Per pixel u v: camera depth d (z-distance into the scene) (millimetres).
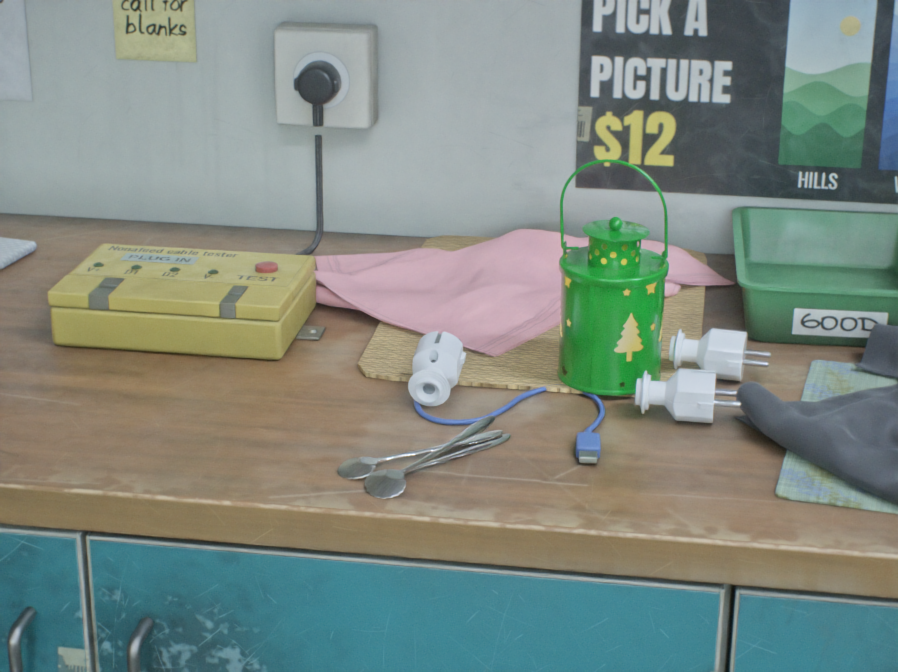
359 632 1127
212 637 1146
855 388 1277
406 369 1300
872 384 1285
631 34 1503
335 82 1501
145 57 1581
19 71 1605
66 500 1123
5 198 1654
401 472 1128
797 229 1523
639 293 1231
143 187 1628
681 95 1515
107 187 1634
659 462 1164
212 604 1137
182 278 1358
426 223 1597
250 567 1122
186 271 1374
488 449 1180
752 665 1091
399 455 1159
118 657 1163
